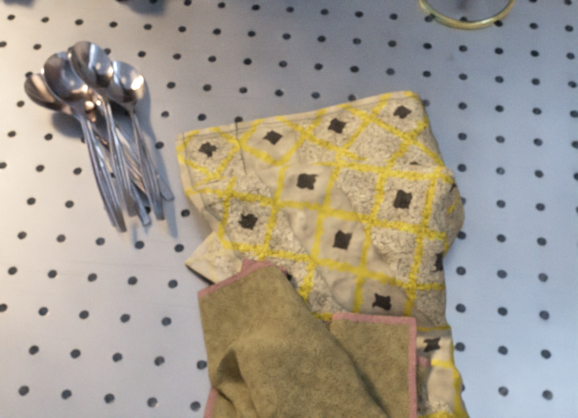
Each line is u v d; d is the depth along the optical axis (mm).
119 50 683
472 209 616
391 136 625
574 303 583
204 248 597
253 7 706
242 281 562
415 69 673
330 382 523
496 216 614
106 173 613
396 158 617
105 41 687
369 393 530
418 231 545
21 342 573
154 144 643
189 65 676
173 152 640
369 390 537
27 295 588
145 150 627
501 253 600
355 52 681
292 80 669
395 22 694
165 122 652
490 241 605
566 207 617
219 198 589
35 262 600
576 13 697
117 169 615
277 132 642
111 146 618
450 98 660
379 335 549
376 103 642
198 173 625
